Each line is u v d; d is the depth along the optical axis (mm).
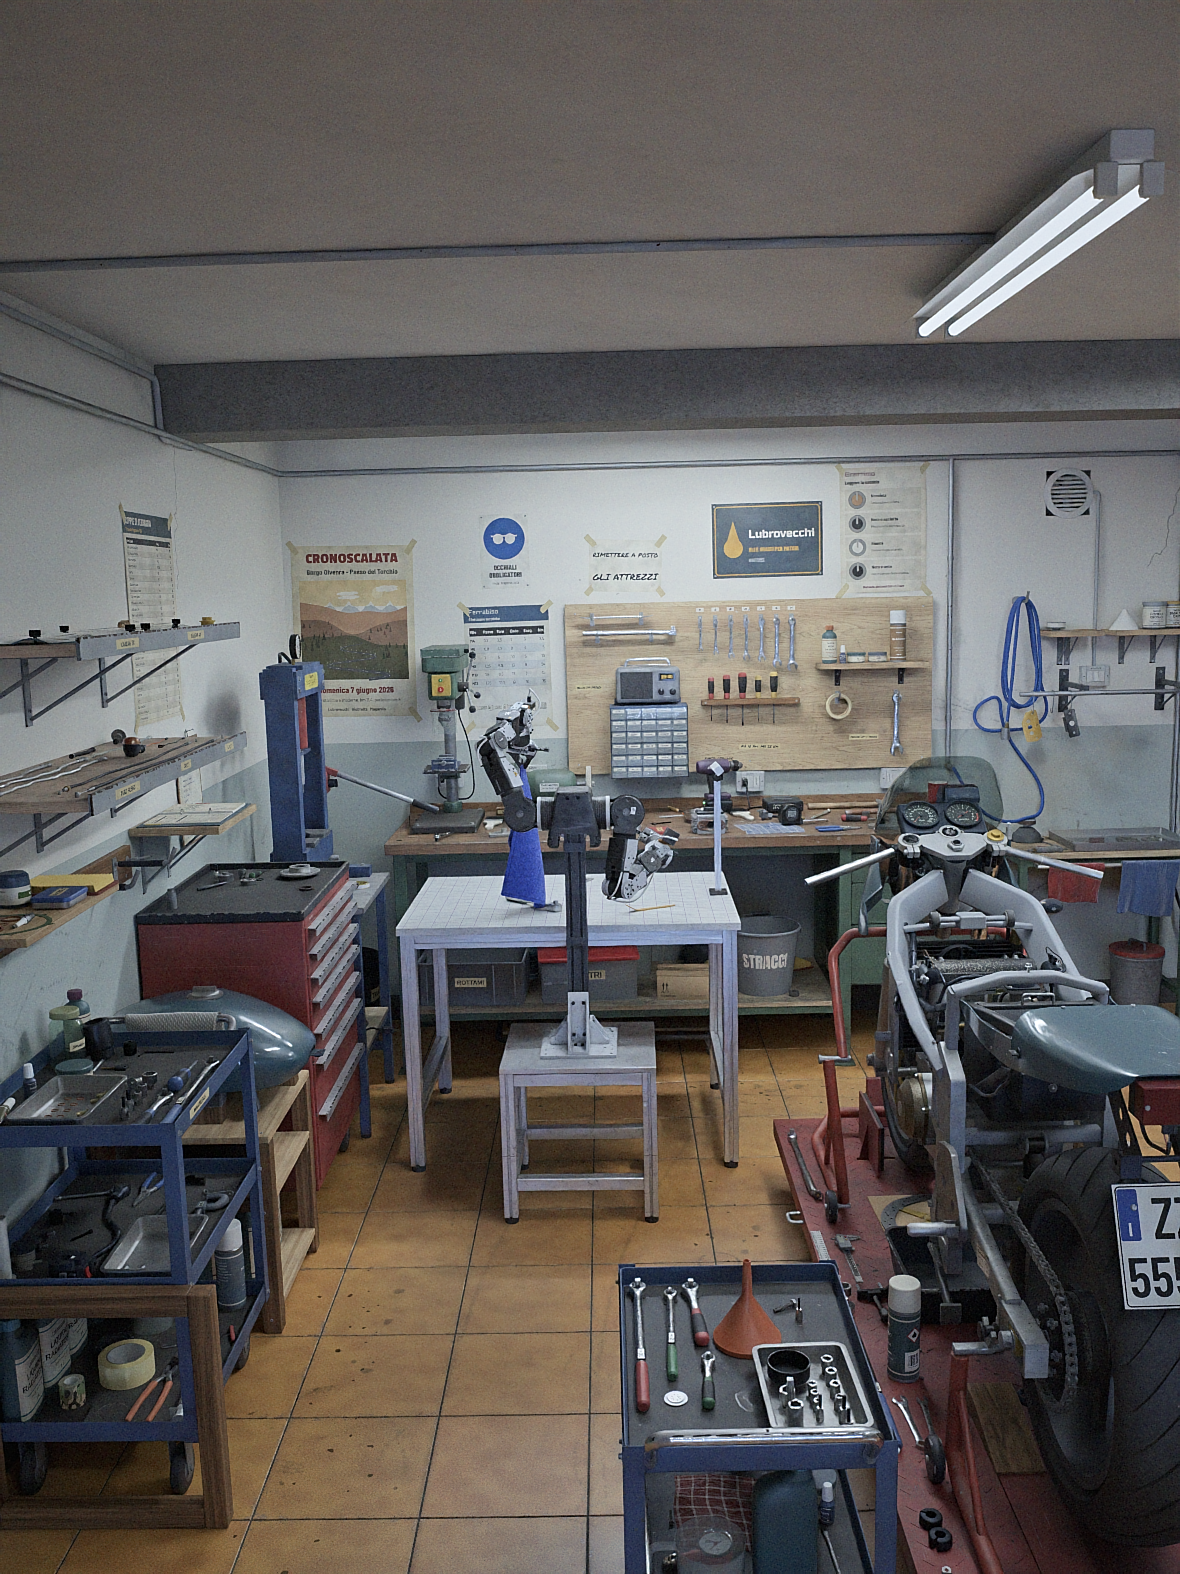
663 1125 4573
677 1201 4005
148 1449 2883
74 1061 2903
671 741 5413
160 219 2420
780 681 5516
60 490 3238
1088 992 2904
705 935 4124
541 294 3136
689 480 5427
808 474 5420
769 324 3569
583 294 3147
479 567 5487
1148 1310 1989
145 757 3148
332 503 5453
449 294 3110
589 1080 3813
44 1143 2567
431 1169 4269
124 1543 2592
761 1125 4552
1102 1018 2235
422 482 5438
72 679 3290
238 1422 2974
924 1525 2297
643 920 4147
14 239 2521
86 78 1747
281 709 4389
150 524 3873
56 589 3203
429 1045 5447
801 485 5426
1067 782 5597
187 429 3962
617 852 3863
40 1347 2785
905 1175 3683
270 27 1608
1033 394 3926
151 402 3913
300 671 4430
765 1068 5086
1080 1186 2183
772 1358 2244
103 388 3533
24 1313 2564
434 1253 3724
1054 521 5438
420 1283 3563
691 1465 2019
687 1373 2266
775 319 3502
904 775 5564
